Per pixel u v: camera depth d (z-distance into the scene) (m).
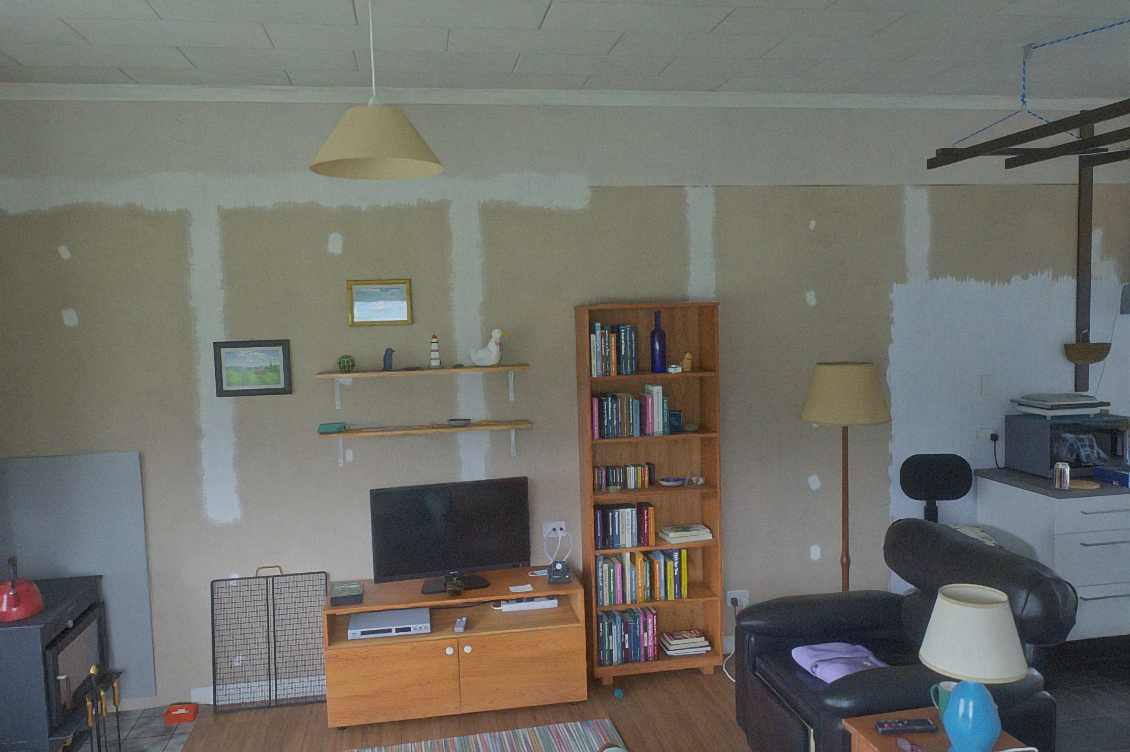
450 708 3.784
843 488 3.903
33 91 3.725
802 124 4.353
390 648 3.719
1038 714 2.793
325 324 4.032
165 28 3.060
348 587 3.853
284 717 3.917
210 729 3.823
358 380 4.077
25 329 3.816
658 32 3.270
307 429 4.054
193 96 3.843
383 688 3.727
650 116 4.218
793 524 4.509
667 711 3.864
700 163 4.278
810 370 4.460
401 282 4.061
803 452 4.488
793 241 4.392
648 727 3.722
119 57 3.378
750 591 4.497
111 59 3.401
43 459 3.841
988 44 3.553
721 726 3.711
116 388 3.898
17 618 3.230
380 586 3.984
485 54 3.483
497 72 3.750
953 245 4.544
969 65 3.866
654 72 3.825
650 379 4.300
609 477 4.162
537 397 4.228
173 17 2.952
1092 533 4.125
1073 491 4.063
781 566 4.516
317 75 3.713
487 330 4.162
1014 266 4.613
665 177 4.254
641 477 4.193
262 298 3.975
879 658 3.247
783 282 4.399
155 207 3.868
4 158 3.750
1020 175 4.579
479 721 3.823
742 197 4.328
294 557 4.088
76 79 3.664
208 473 3.993
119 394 3.902
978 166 4.534
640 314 4.266
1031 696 2.805
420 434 4.145
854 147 4.409
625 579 4.153
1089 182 4.631
